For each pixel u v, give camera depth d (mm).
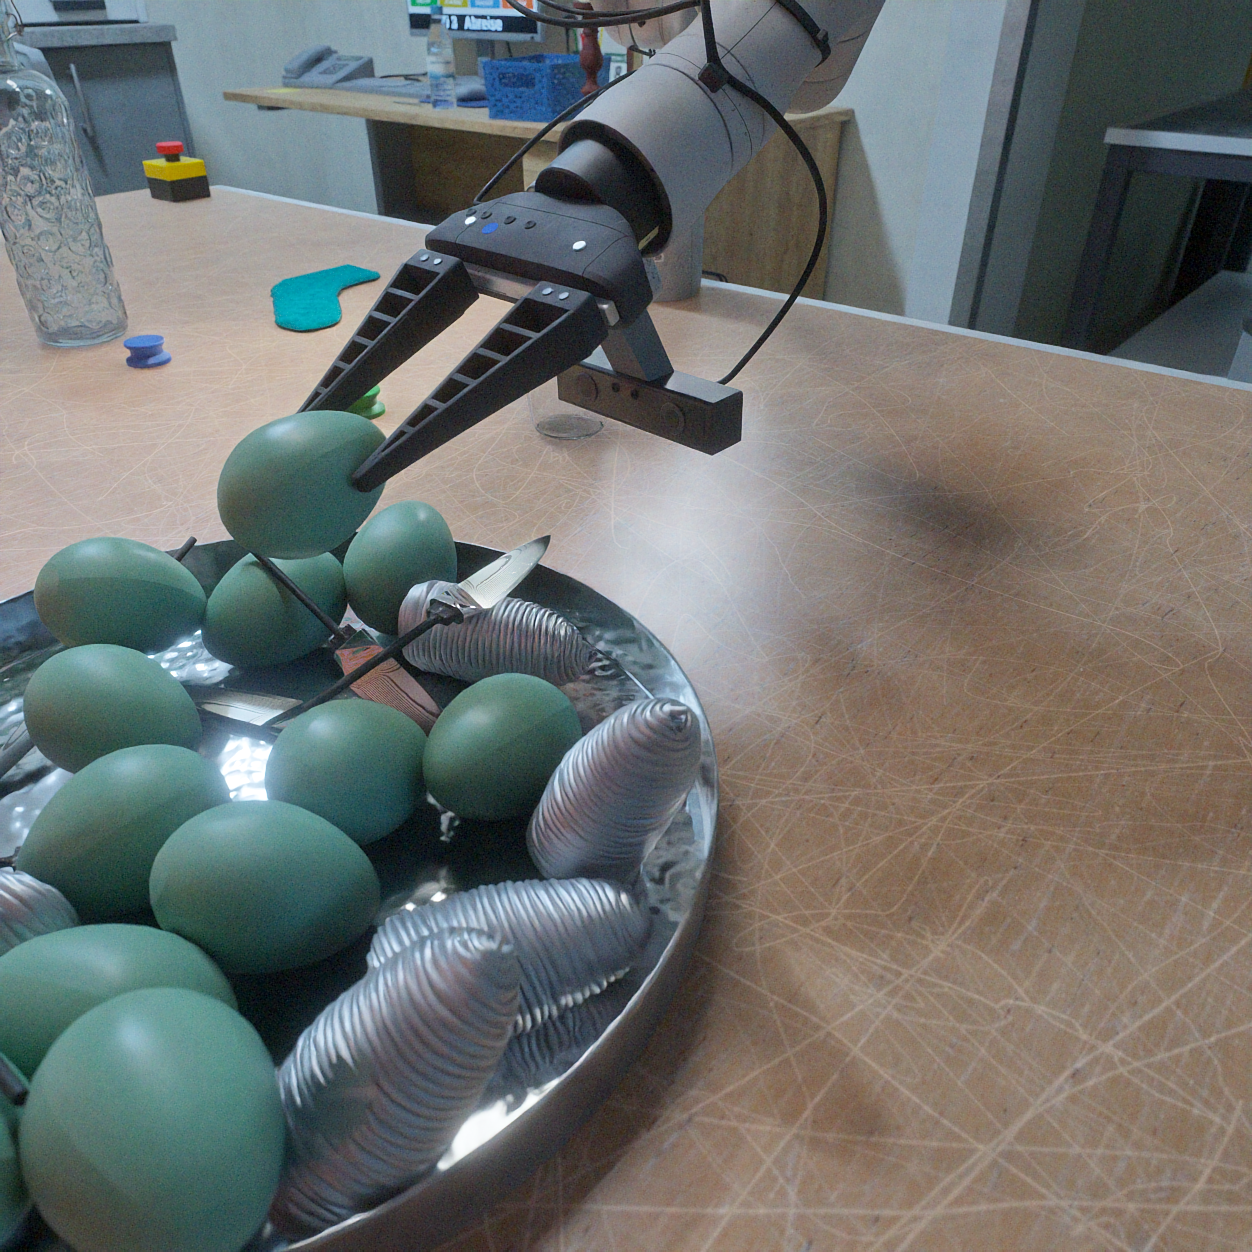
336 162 3765
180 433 781
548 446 758
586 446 758
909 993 352
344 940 345
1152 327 2590
